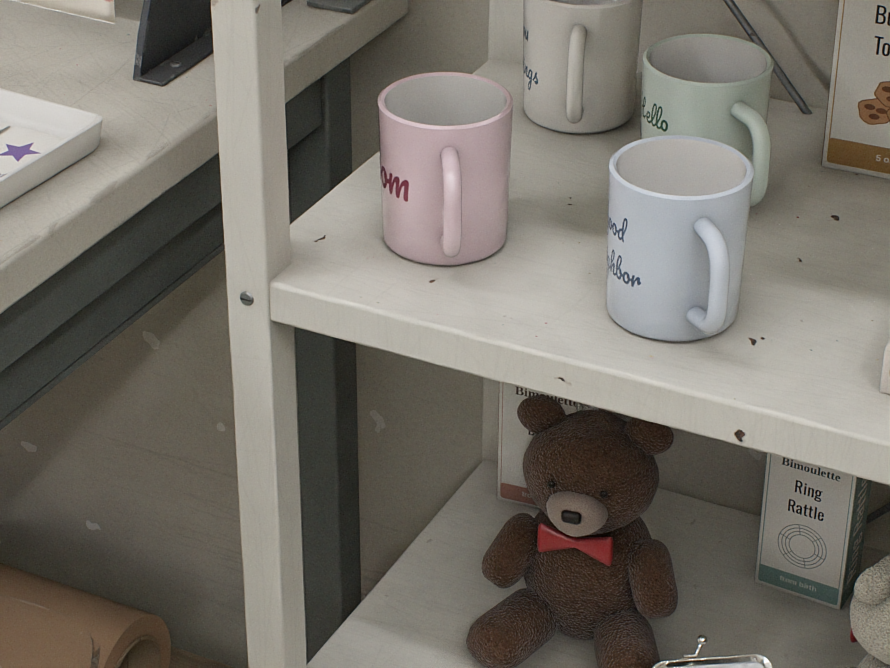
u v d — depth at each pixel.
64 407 2.052
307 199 1.654
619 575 1.498
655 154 1.239
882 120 1.385
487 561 1.519
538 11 1.424
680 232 1.180
